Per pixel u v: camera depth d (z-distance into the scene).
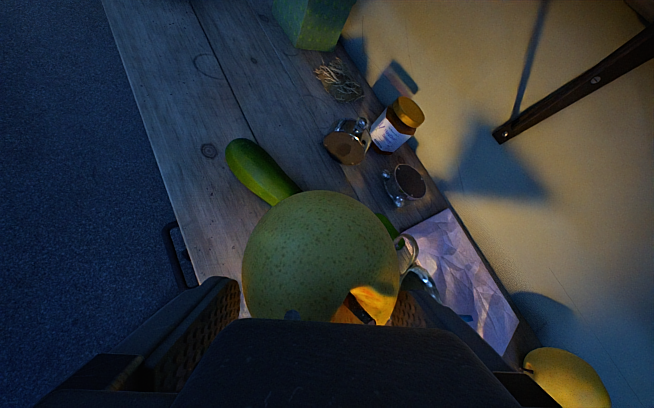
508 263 0.406
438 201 0.448
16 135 0.867
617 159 0.271
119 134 1.039
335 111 0.424
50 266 0.755
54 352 0.680
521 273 0.394
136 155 1.033
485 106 0.363
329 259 0.068
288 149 0.328
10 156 0.832
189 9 0.364
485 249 0.432
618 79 0.254
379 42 0.484
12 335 0.659
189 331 0.058
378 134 0.394
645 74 0.239
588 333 0.343
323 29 0.453
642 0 0.200
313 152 0.349
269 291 0.071
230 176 0.267
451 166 0.438
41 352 0.669
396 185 0.354
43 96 0.967
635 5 0.220
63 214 0.828
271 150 0.313
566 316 0.359
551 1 0.276
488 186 0.395
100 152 0.972
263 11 0.465
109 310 0.772
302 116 0.375
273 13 0.471
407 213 0.387
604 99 0.266
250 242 0.091
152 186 1.006
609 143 0.272
